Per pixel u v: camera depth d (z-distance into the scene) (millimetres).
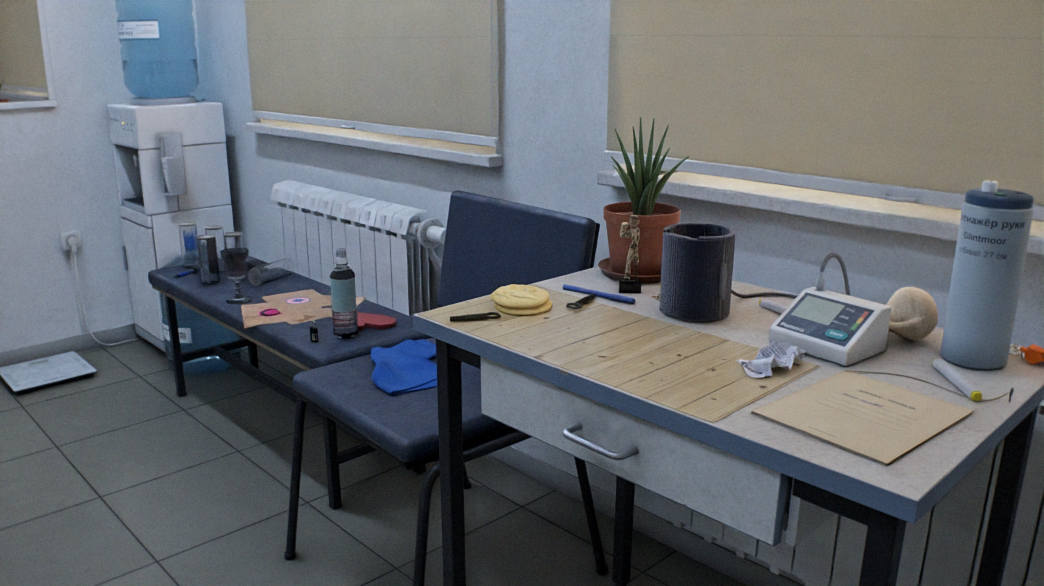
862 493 830
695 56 1680
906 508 799
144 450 2476
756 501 941
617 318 1322
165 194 3016
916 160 1406
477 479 2328
